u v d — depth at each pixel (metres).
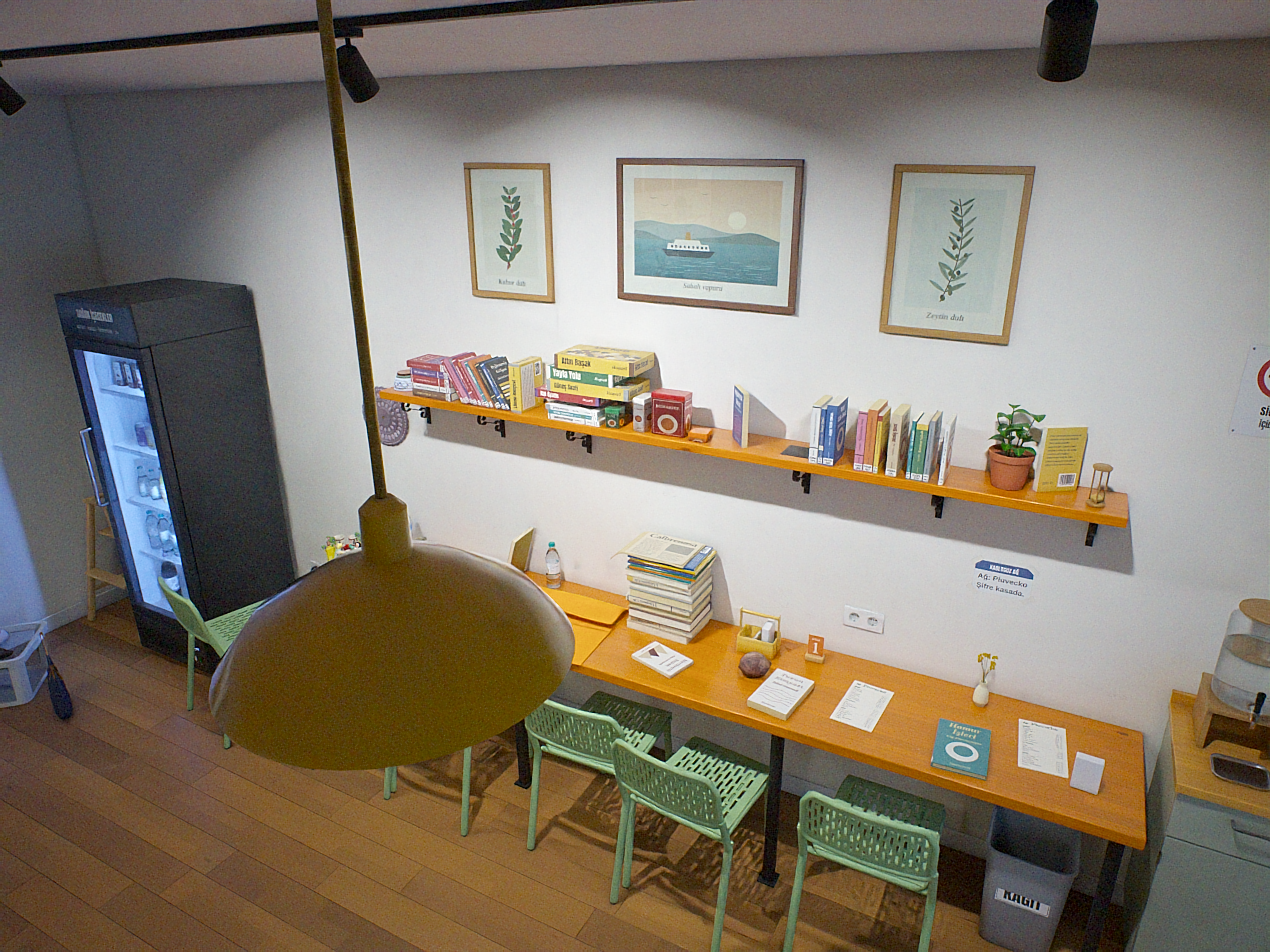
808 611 3.334
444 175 3.467
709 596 3.494
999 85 2.459
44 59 2.693
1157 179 2.357
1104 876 2.560
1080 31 1.247
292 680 0.771
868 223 2.756
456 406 3.549
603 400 3.247
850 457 2.950
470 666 0.797
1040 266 2.564
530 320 3.501
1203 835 2.452
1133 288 2.469
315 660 0.780
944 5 1.701
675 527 3.499
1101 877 2.568
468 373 3.490
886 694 3.063
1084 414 2.641
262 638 0.822
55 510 4.763
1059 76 1.309
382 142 3.560
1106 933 3.002
